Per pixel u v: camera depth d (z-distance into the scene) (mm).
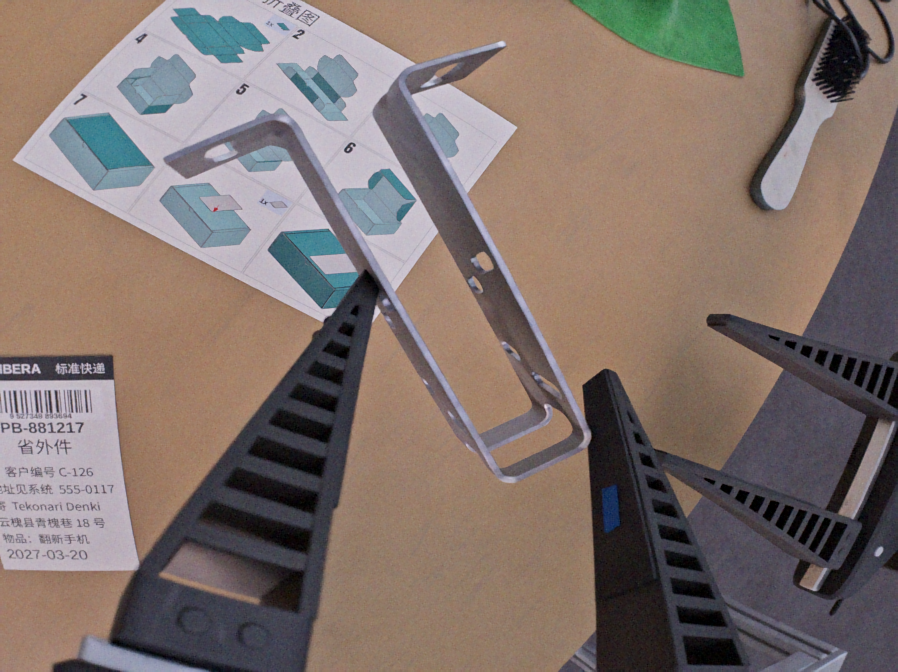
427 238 319
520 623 370
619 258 367
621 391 185
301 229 294
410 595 338
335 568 319
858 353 219
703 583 134
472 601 354
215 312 283
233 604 78
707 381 406
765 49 409
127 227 262
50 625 257
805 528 219
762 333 206
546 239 346
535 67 333
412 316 321
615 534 148
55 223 248
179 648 69
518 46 327
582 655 1084
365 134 300
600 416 180
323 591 317
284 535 98
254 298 290
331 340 136
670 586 127
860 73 431
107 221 258
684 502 412
